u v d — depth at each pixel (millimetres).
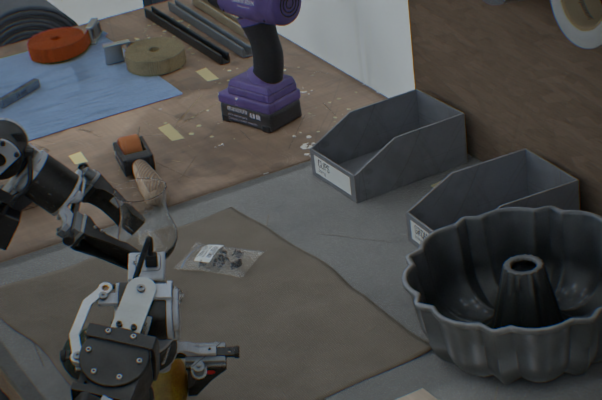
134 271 1578
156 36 2749
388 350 1784
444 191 2002
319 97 2440
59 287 1996
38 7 3077
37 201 1844
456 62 2161
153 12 2832
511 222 1847
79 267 2035
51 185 1832
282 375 1765
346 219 2077
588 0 1799
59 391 1786
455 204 2018
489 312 1817
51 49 2668
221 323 1877
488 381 1713
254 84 2334
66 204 1840
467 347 1666
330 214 2094
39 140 2409
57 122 2458
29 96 2564
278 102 2331
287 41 2662
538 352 1638
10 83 2623
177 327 1512
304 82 2498
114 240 1841
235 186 2198
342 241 2026
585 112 1921
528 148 2064
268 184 2193
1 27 3056
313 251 2010
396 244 2003
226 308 1904
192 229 2093
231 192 2183
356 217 2079
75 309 1943
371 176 2110
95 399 1416
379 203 2107
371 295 1899
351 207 2106
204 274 1985
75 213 1838
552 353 1640
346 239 2029
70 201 1843
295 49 2626
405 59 3157
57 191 1835
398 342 1797
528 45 1988
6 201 1820
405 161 2130
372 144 2235
